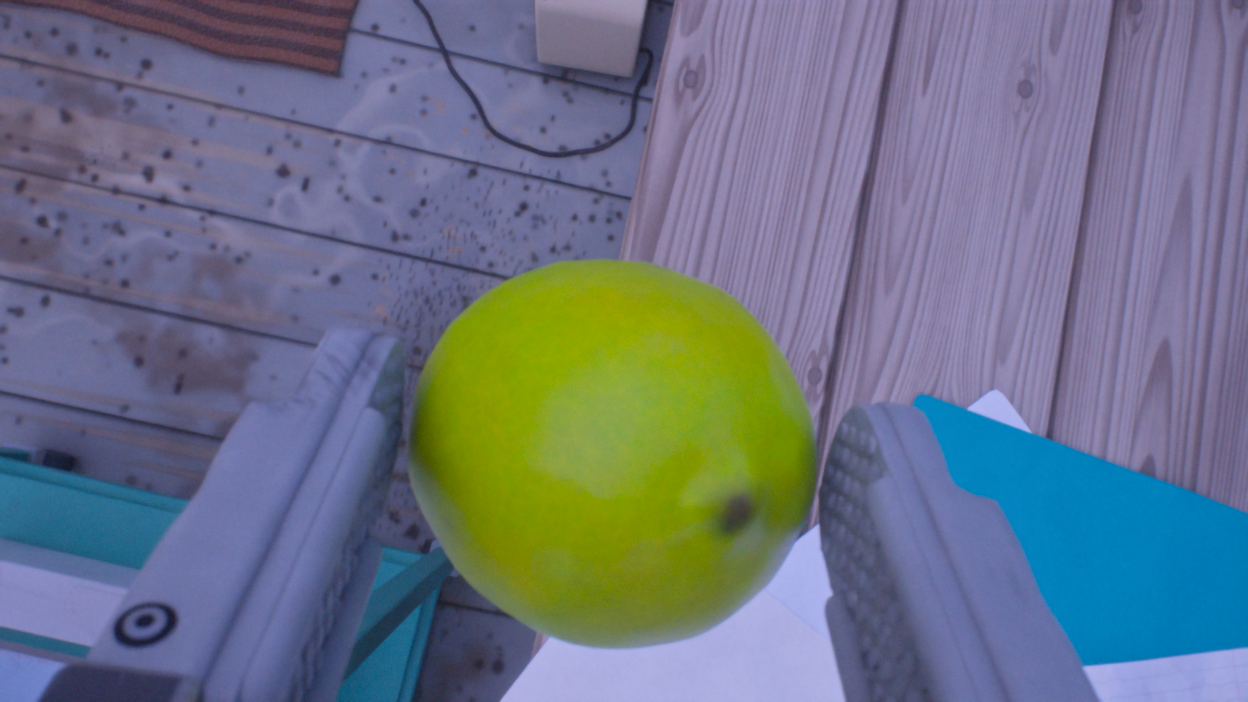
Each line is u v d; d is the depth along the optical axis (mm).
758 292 454
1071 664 102
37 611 879
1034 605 110
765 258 456
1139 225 473
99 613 883
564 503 129
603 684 428
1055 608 448
